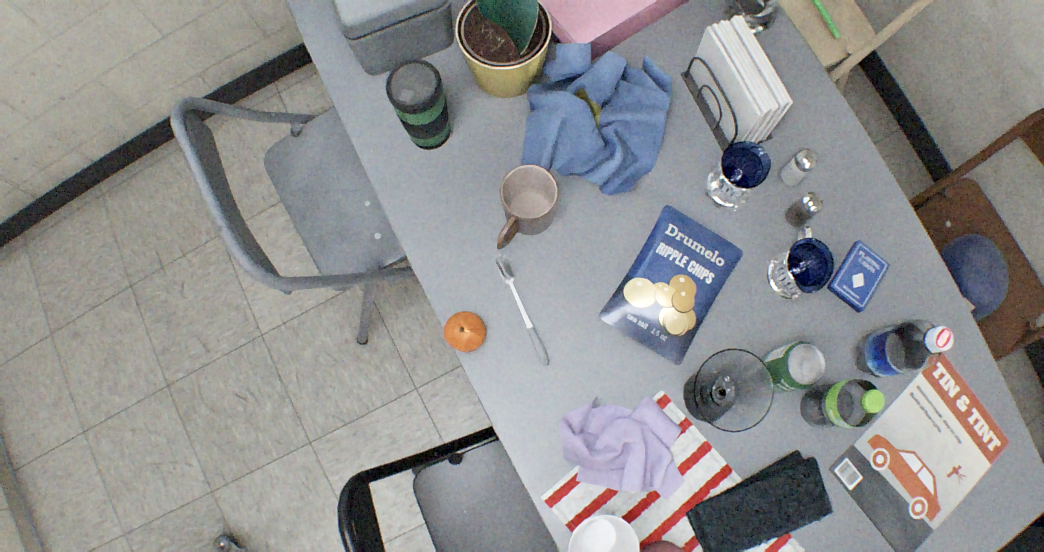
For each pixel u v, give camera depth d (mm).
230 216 1150
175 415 1783
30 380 1806
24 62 1354
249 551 1675
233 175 1919
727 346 1063
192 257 1873
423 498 1298
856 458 1017
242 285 1854
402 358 1808
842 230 1097
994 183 1638
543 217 1017
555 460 1033
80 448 1765
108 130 1750
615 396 1051
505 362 1064
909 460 1014
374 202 1417
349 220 1411
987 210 1393
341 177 1430
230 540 1657
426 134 1064
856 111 1929
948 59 1593
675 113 1141
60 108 1560
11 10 1207
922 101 1773
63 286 1863
